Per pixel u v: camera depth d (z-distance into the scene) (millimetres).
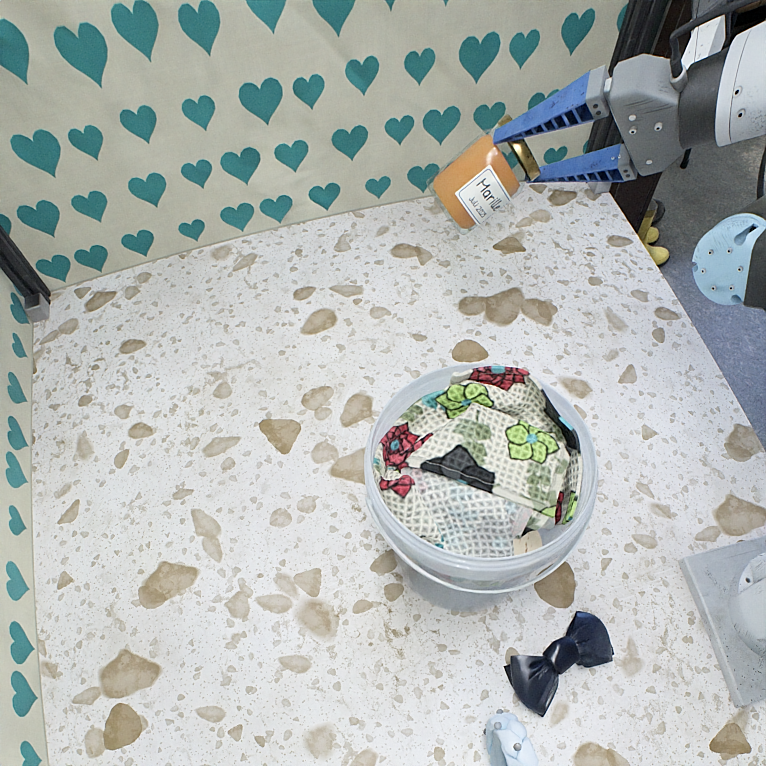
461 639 604
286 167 708
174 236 761
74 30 528
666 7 1057
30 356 739
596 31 638
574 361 703
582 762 563
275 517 653
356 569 631
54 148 611
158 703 596
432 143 723
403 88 647
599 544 629
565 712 578
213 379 715
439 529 494
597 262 756
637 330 717
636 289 739
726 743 561
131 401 712
